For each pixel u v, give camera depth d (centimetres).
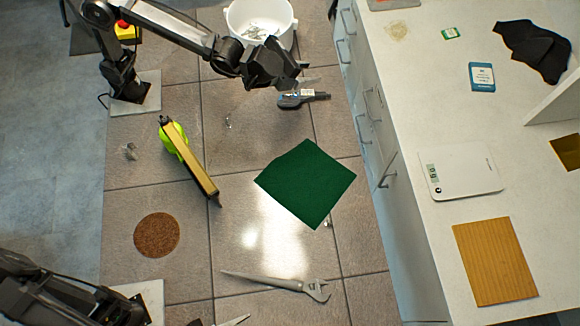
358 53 147.4
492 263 99.6
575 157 113.1
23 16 231.5
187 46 81.4
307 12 130.1
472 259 100.0
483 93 122.0
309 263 96.7
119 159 108.1
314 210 102.2
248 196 103.8
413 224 114.7
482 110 119.5
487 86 121.2
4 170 190.8
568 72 125.5
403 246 127.5
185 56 122.6
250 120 113.2
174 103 115.5
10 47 222.0
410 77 124.4
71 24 228.9
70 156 194.0
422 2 137.5
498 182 108.0
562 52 125.6
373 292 94.0
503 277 98.1
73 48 220.1
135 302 89.8
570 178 110.4
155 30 79.6
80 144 196.7
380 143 136.3
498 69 125.8
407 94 121.8
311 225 100.5
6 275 54.5
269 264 96.6
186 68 120.7
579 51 125.4
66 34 225.8
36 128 200.5
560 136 115.9
